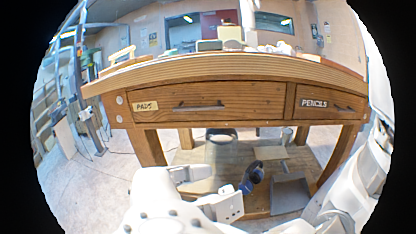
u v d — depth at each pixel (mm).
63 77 1786
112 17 2169
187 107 297
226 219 97
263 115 331
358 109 271
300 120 327
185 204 59
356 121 295
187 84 310
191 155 1028
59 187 606
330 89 270
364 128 1260
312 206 248
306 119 327
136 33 2901
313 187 625
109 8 1515
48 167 762
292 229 99
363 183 55
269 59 222
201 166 187
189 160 981
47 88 1105
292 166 823
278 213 547
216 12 2501
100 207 678
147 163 506
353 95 255
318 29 1755
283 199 616
